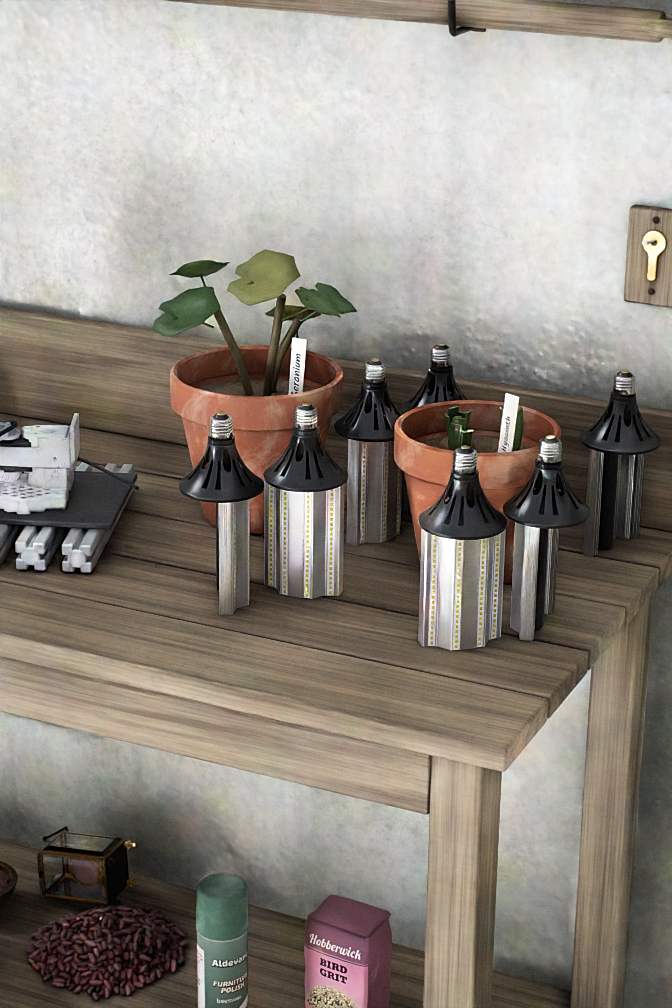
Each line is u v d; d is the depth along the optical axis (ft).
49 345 8.290
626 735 7.562
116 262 8.144
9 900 8.744
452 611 6.470
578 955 7.953
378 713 6.118
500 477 6.717
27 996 8.119
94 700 6.625
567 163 7.242
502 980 8.260
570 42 7.100
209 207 7.892
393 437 7.143
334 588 6.872
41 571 7.041
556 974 8.345
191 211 7.931
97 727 6.655
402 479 7.546
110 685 6.578
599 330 7.390
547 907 8.261
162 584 6.955
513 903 8.323
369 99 7.477
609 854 7.753
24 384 8.402
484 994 6.468
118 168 8.005
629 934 8.141
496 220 7.421
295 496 6.746
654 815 7.924
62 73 7.975
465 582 6.443
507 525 6.851
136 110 7.891
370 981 7.752
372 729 6.101
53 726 9.033
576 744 7.968
